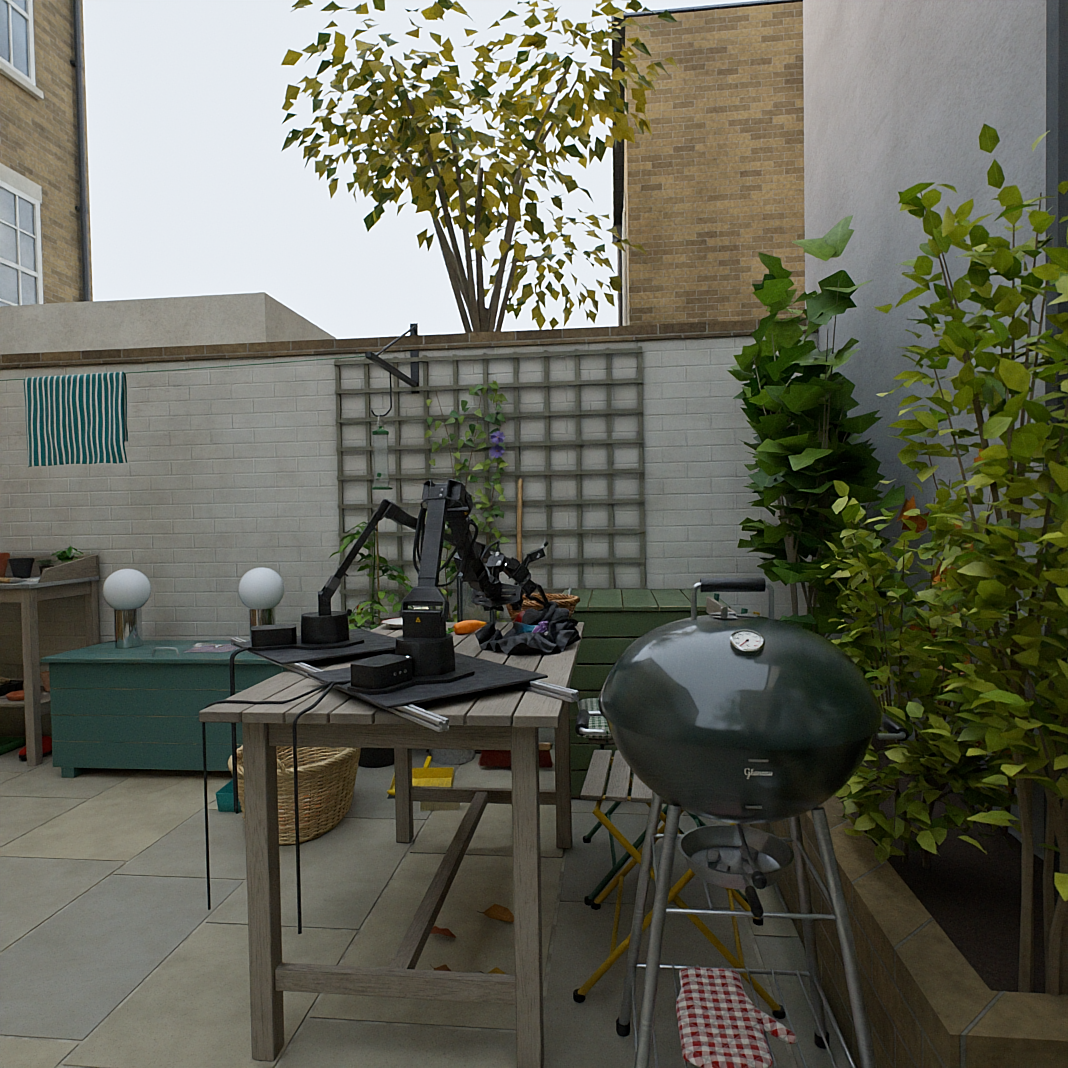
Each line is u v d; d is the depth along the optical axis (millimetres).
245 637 3735
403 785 2504
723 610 1282
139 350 3739
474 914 2053
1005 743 1049
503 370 3547
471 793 2491
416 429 3604
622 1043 1540
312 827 2539
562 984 1738
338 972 1498
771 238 7588
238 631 3738
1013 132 1725
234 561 3729
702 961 1818
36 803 2929
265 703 1470
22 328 5982
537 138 7063
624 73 6745
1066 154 1379
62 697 3209
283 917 2054
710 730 1106
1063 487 947
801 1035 1556
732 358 3426
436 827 2635
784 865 1263
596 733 1290
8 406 3842
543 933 1954
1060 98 1383
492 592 1971
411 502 3618
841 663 1195
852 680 1177
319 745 1486
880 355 2597
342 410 3642
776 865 1333
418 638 1580
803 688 1121
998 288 1213
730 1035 1297
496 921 2016
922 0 2211
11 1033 1604
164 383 3742
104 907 2125
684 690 1150
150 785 3110
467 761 3330
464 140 5096
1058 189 1297
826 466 2404
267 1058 1506
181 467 3746
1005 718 1107
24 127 8453
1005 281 1769
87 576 3715
